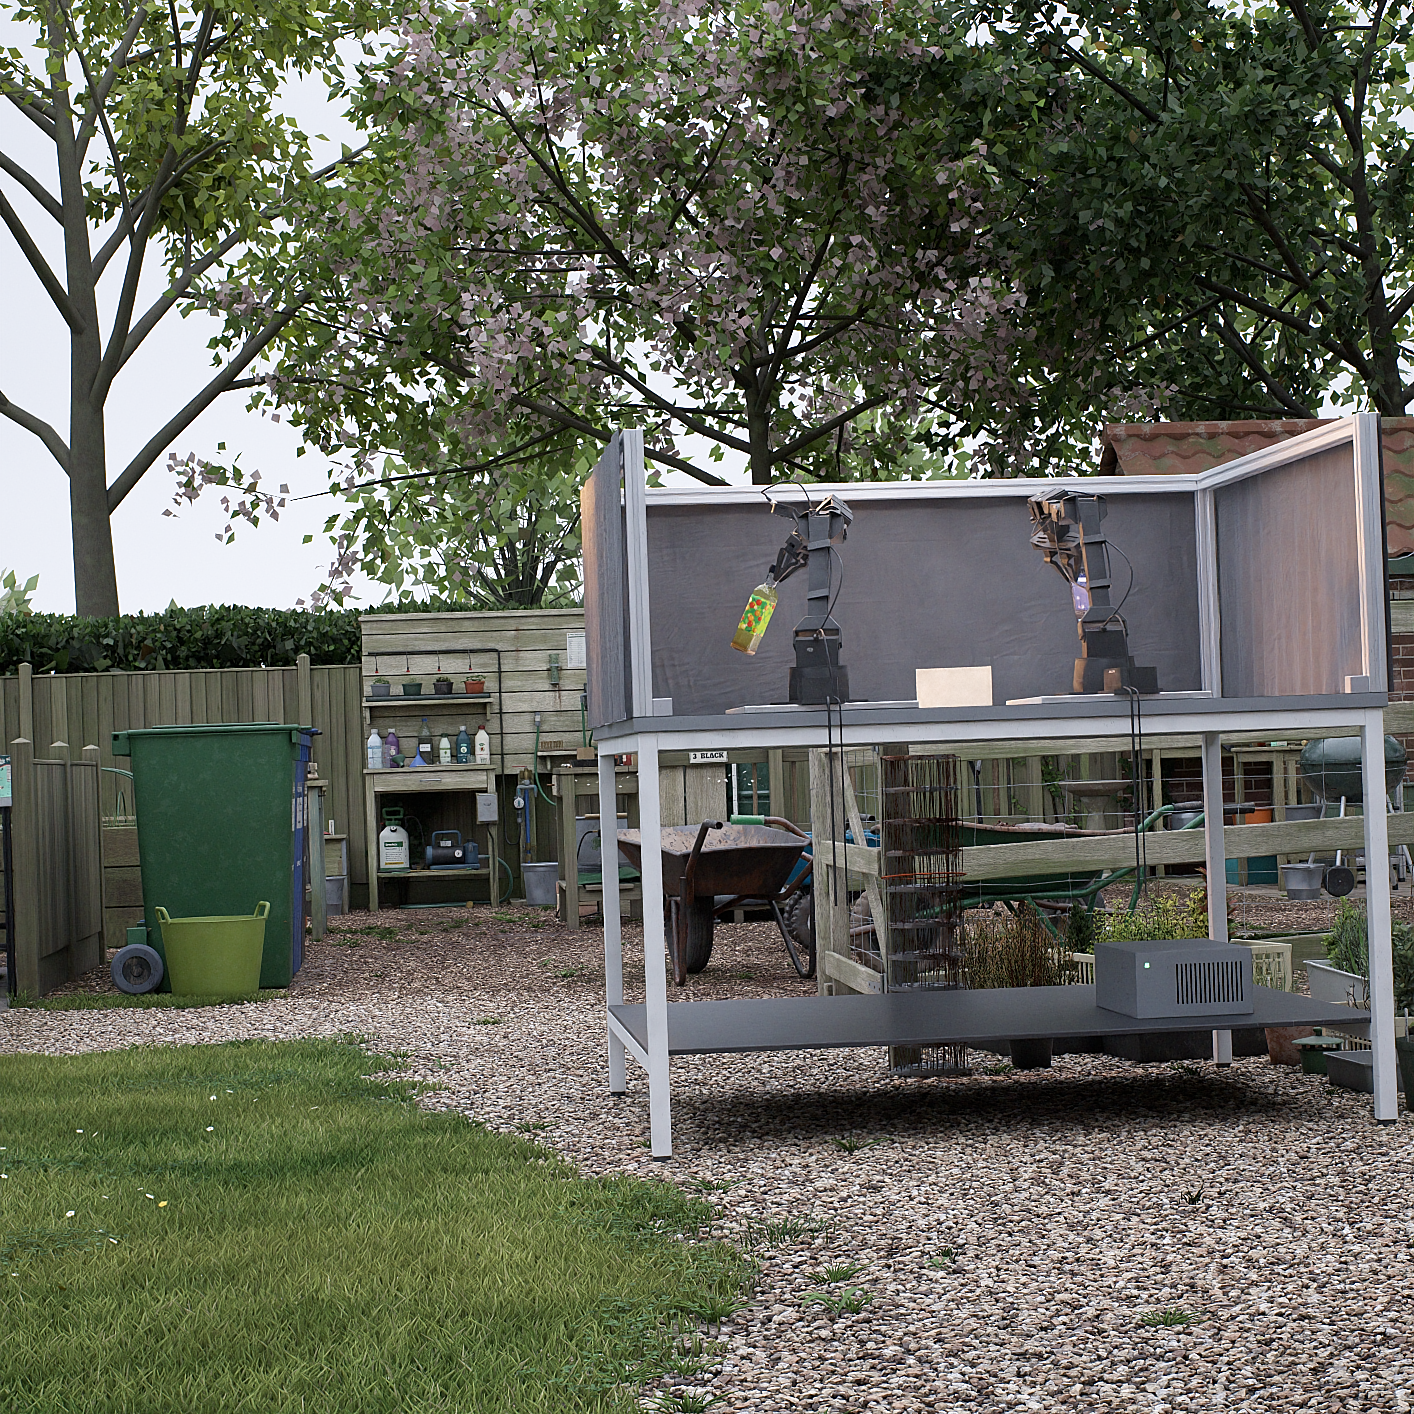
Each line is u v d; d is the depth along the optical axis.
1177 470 20.068
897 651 7.341
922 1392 3.691
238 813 11.304
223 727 11.289
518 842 18.261
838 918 8.781
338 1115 6.880
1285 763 18.976
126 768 18.357
